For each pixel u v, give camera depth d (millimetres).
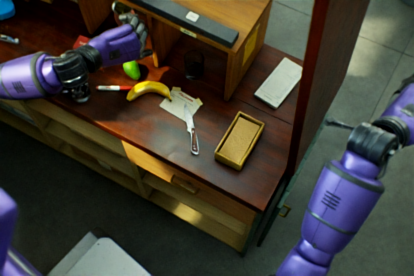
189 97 1729
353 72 2878
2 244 702
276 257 2390
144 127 1674
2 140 2662
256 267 2367
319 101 1366
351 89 2826
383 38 2987
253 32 1567
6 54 1802
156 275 2347
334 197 1045
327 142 2672
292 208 2501
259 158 1625
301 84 1119
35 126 2581
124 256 2109
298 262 1104
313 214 1081
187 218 2361
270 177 1594
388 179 2579
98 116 1691
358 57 2926
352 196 1028
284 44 2968
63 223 2458
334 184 1046
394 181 2575
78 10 1898
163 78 1765
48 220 2465
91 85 1748
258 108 1712
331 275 2357
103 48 1463
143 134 1661
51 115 2031
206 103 1719
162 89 1701
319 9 895
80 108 1705
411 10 3080
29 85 1401
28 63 1391
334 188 1045
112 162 2219
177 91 1740
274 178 1593
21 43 1825
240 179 1590
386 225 2469
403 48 2954
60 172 2581
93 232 2272
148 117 1692
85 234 2434
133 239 2423
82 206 2498
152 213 2483
